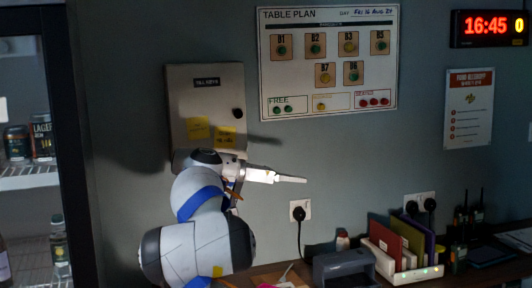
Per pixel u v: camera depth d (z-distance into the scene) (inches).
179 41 66.95
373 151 79.12
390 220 77.02
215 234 36.56
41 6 41.21
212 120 67.19
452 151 83.50
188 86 65.31
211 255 36.08
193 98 65.83
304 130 74.93
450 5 77.67
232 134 68.35
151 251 36.15
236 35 68.99
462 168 84.83
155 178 69.88
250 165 57.20
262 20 69.11
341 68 74.03
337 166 77.83
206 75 65.69
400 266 69.41
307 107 73.76
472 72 80.83
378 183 80.63
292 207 76.65
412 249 72.04
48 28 39.76
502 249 77.94
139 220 70.48
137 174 69.04
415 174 82.32
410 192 82.78
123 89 66.15
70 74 40.97
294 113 73.36
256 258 77.08
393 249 70.28
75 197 43.14
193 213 38.14
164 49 66.60
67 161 42.33
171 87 64.71
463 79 80.61
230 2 67.82
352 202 79.97
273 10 69.27
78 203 43.32
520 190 89.72
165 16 65.77
